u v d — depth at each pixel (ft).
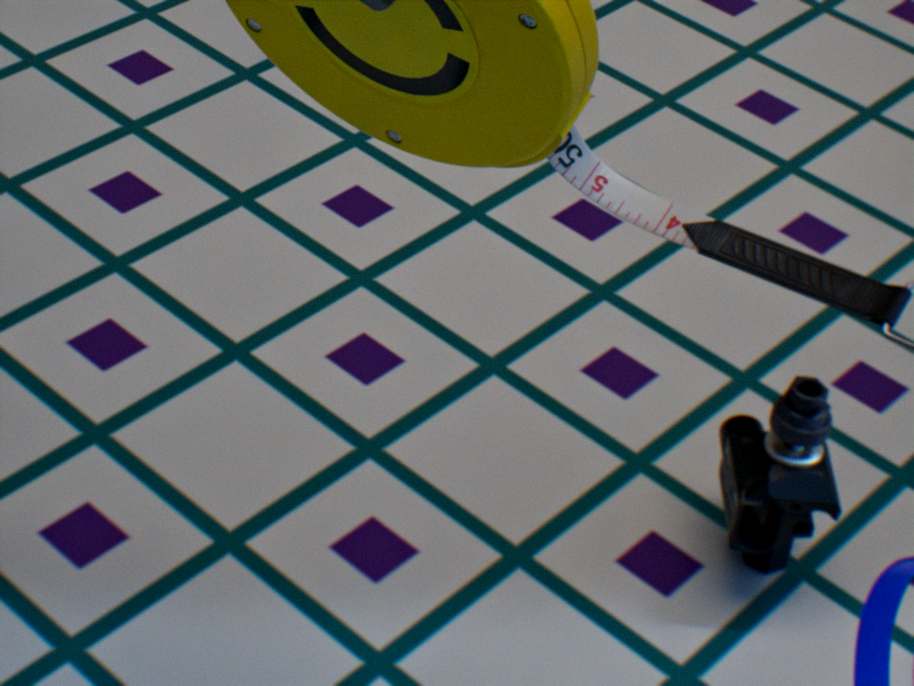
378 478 2.652
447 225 3.148
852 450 2.779
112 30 3.560
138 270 2.985
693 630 2.472
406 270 3.040
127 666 2.349
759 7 3.834
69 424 2.690
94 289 2.938
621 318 2.986
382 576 2.504
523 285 3.033
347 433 2.721
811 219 3.247
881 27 3.808
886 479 2.735
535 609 2.479
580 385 2.848
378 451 2.696
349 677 2.363
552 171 3.301
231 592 2.461
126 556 2.496
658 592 2.521
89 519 2.545
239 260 3.026
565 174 1.972
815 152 3.417
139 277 2.971
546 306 2.995
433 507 2.615
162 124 3.320
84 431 2.681
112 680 2.330
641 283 3.063
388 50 1.962
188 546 2.520
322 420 2.739
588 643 2.440
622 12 3.772
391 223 3.139
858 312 1.839
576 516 2.624
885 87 3.621
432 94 1.973
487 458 2.703
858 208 3.285
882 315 1.824
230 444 2.683
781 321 3.012
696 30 3.738
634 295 3.036
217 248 3.047
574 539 2.588
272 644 2.396
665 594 2.519
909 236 3.230
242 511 2.580
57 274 2.960
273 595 2.462
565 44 1.815
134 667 2.349
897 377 2.923
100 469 2.622
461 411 2.779
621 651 2.433
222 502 2.590
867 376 2.919
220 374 2.802
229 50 3.537
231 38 3.572
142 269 2.987
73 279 2.953
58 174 3.175
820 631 2.489
